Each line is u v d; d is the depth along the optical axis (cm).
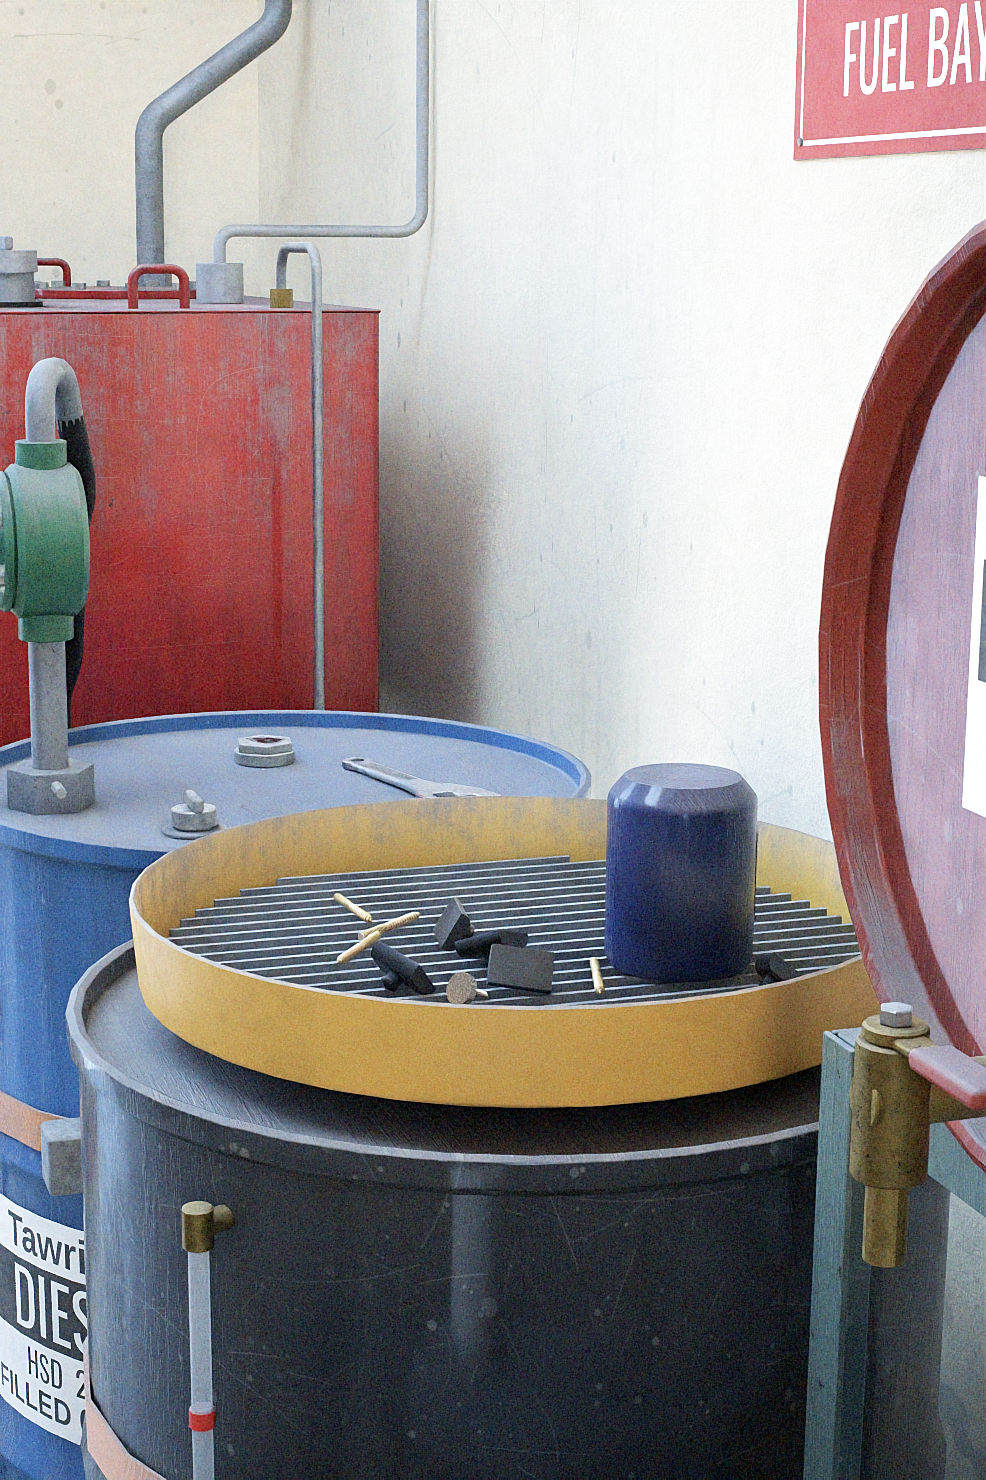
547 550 268.0
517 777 217.6
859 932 97.4
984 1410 184.6
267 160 382.7
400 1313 125.8
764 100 208.0
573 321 255.9
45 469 197.2
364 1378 127.1
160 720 234.8
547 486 266.8
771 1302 128.7
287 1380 129.1
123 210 383.1
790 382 206.6
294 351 270.2
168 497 268.9
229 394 268.7
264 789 212.0
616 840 141.9
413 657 320.8
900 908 97.6
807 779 208.2
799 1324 130.1
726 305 218.2
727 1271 126.9
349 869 169.7
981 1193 97.9
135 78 379.5
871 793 99.3
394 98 313.9
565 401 259.7
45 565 194.5
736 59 212.9
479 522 290.5
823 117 196.9
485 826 172.5
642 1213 124.5
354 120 332.8
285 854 166.3
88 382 263.3
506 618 283.0
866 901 97.8
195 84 346.5
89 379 263.3
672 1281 125.8
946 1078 78.1
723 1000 127.4
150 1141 133.1
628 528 244.4
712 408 222.6
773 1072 130.8
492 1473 126.9
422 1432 126.9
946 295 88.9
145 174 347.0
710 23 217.7
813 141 198.9
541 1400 126.0
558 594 265.5
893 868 97.9
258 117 386.9
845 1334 112.5
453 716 305.3
